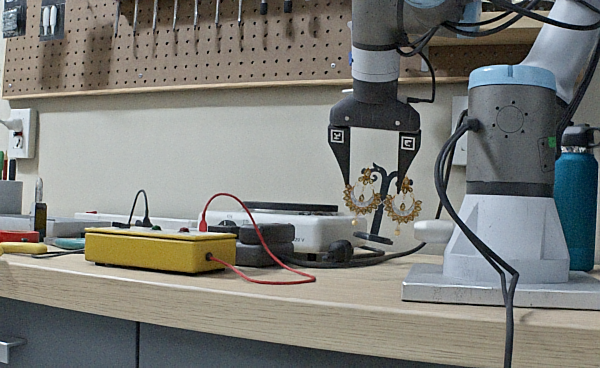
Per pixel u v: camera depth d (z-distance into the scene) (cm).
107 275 68.7
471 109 66.8
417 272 68.8
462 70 113.1
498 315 53.5
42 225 102.7
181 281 67.3
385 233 120.9
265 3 125.0
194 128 138.1
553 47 74.4
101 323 74.2
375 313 56.4
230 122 134.6
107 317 73.9
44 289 72.1
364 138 123.0
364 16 84.0
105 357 74.0
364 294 63.8
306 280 70.7
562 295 56.7
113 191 146.5
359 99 89.7
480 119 65.3
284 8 123.0
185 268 71.4
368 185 122.5
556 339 50.2
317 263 85.9
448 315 54.0
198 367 68.8
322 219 94.5
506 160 63.3
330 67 123.2
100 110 148.7
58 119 154.1
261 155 131.6
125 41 143.0
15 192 134.0
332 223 97.1
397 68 88.0
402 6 81.7
